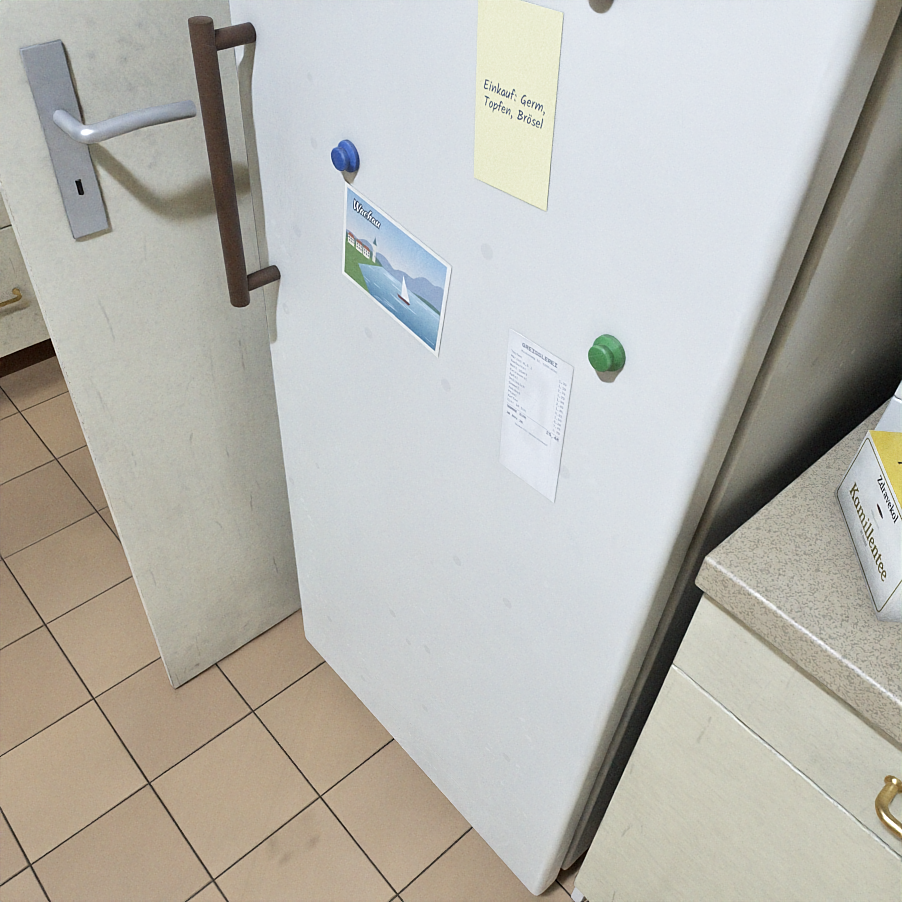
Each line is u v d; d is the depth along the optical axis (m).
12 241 1.873
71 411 2.040
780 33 0.425
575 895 1.310
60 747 1.454
